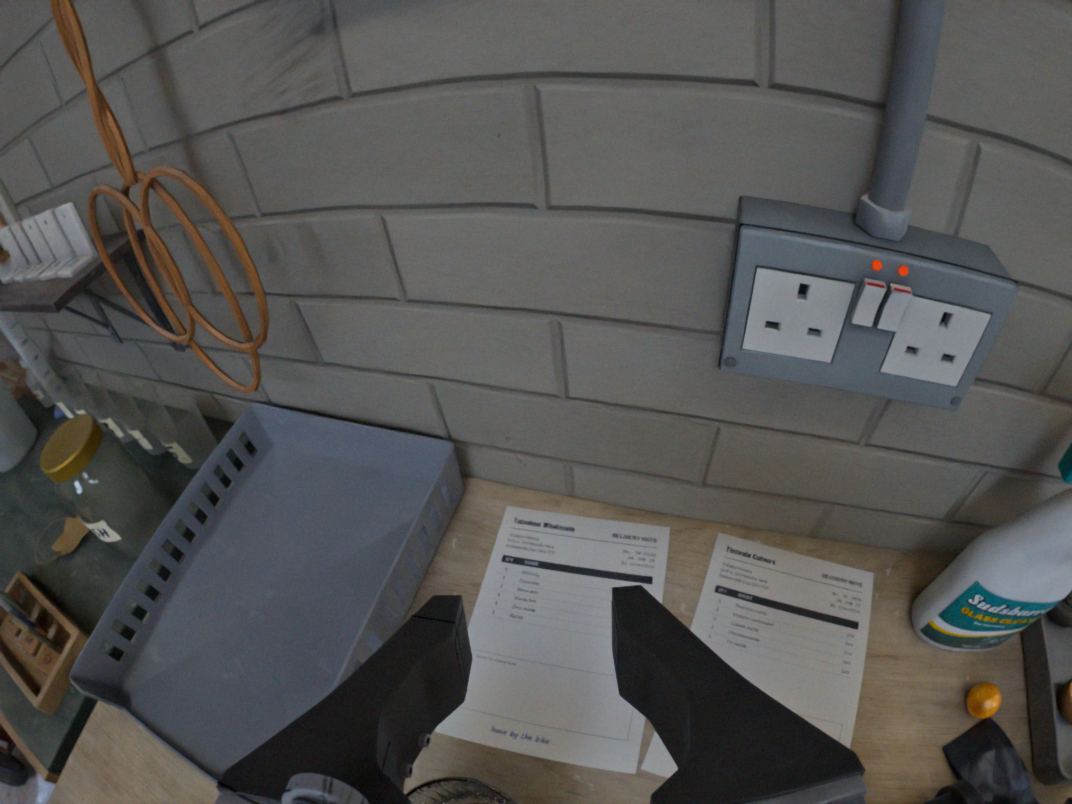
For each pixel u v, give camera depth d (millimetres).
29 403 712
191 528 447
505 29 210
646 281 296
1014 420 263
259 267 382
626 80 215
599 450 420
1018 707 268
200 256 392
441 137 264
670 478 419
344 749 91
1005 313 184
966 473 310
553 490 481
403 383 434
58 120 308
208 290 423
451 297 350
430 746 331
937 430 295
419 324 377
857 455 337
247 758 85
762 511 414
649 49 200
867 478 349
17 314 647
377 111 260
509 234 300
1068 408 237
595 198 267
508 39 214
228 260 386
